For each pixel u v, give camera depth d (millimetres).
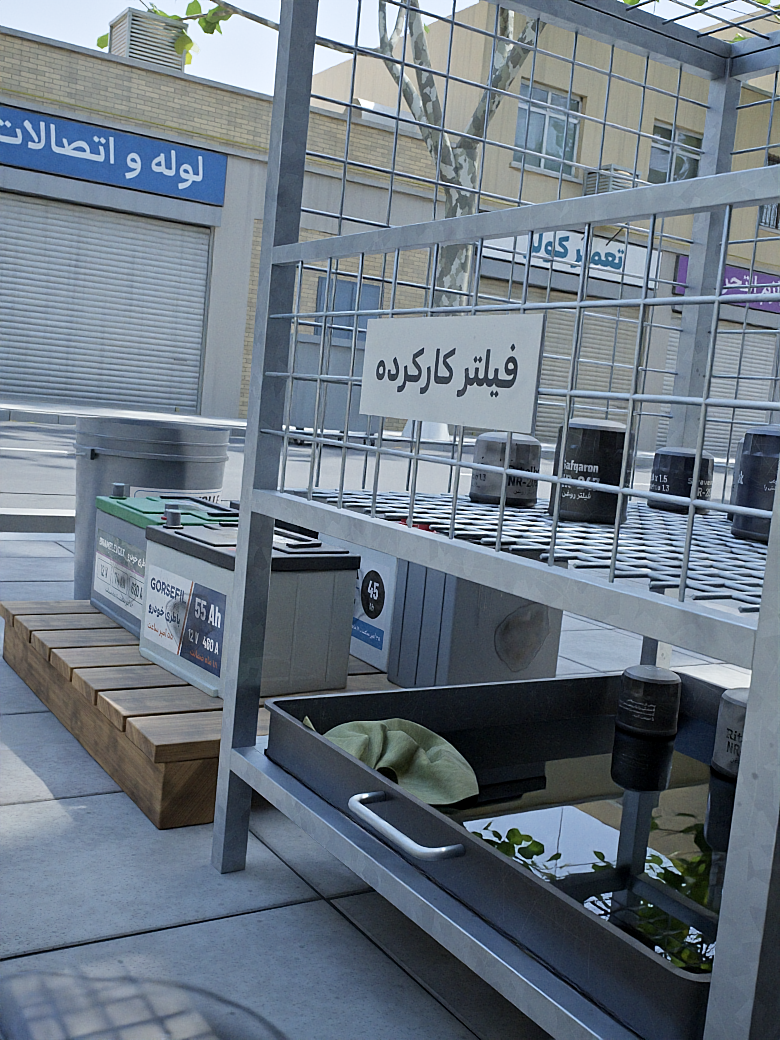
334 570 1296
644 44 1133
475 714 1094
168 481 1973
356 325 818
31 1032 728
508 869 664
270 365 950
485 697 1098
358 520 801
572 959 622
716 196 522
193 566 1293
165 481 1971
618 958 591
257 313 959
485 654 1314
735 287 1203
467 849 710
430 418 723
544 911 644
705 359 1238
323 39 956
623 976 588
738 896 500
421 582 1329
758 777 493
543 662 1373
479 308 685
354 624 1498
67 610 1620
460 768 911
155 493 1968
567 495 902
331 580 1294
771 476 856
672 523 969
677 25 1154
